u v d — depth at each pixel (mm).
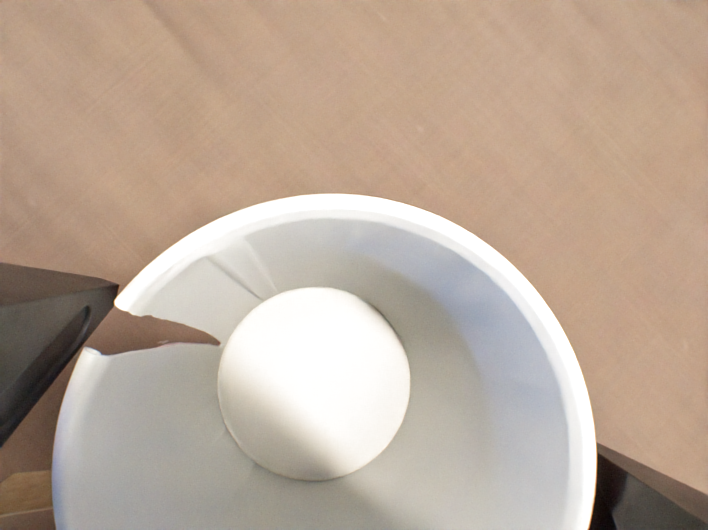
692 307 201
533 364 103
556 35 202
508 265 94
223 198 185
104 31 184
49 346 85
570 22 203
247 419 174
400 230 97
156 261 88
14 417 79
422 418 166
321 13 193
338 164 190
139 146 183
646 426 196
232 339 175
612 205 200
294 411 176
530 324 97
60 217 179
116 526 95
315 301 179
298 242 111
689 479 196
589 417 94
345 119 191
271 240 103
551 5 202
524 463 110
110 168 182
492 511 115
